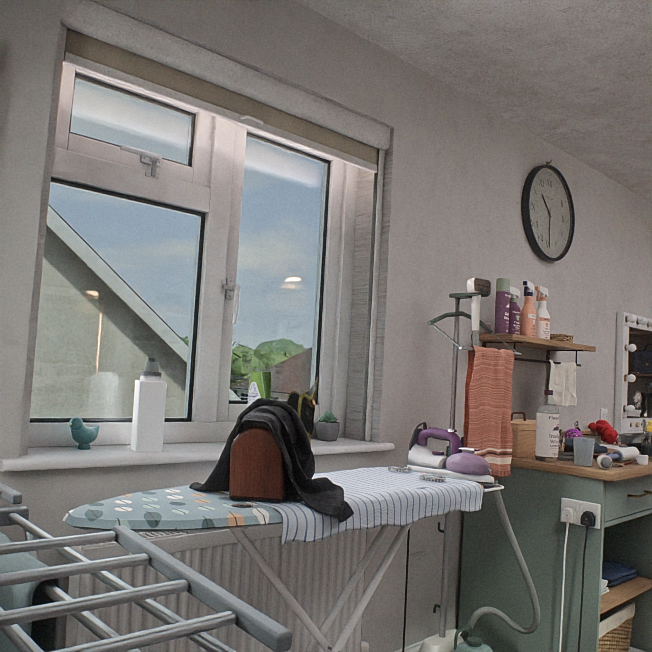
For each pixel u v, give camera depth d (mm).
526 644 2381
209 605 642
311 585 1989
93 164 1816
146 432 1752
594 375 3525
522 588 2417
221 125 2112
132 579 1590
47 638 773
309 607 1982
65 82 1781
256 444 1413
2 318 1481
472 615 2378
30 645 576
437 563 2558
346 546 2087
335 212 2481
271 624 582
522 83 2601
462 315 2439
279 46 2056
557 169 3207
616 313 3736
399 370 2420
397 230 2427
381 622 2332
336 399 2441
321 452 2099
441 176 2617
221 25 1906
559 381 2915
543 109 2838
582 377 3427
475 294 2380
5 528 1474
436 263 2583
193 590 664
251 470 1412
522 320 2822
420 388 2502
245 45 1965
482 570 2551
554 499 2360
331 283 2460
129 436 1876
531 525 2417
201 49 1879
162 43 1792
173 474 1775
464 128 2734
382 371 2359
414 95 2512
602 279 3616
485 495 2575
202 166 2082
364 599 1713
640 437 3954
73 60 1645
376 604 2316
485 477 1945
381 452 2346
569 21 2121
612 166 3514
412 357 2472
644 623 2614
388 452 2371
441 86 2631
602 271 3618
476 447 2231
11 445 1488
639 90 2584
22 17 1516
